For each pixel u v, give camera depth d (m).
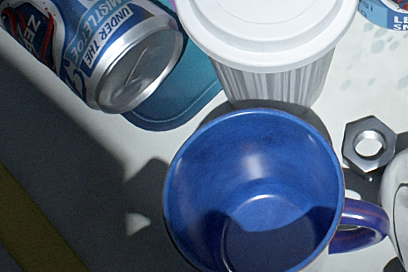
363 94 0.626
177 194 0.510
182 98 0.622
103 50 0.560
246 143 0.540
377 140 0.610
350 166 0.599
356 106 0.622
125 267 0.577
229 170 0.556
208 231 0.567
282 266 0.570
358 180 0.601
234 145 0.538
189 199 0.529
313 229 0.579
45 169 0.604
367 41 0.643
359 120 0.618
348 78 0.631
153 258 0.579
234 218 0.583
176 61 0.618
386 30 0.646
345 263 0.578
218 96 0.625
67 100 0.624
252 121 0.521
